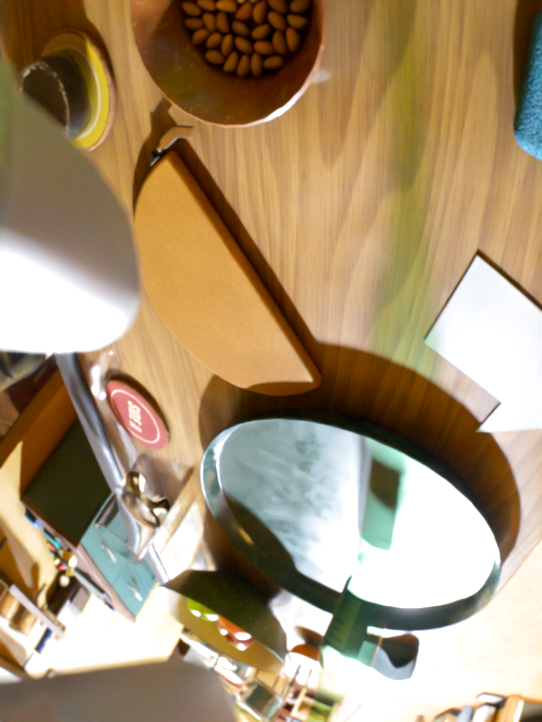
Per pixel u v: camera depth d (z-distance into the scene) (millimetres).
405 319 284
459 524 363
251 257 317
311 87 226
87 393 569
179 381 448
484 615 2172
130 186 332
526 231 208
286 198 277
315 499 445
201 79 231
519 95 162
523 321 236
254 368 364
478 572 391
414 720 4087
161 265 348
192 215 305
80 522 1786
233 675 3202
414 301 273
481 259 231
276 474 452
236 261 311
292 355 336
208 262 323
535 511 313
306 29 201
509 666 2453
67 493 1880
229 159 279
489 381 273
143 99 279
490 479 321
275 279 318
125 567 2107
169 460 562
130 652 3168
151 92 273
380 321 295
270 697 2560
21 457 1836
